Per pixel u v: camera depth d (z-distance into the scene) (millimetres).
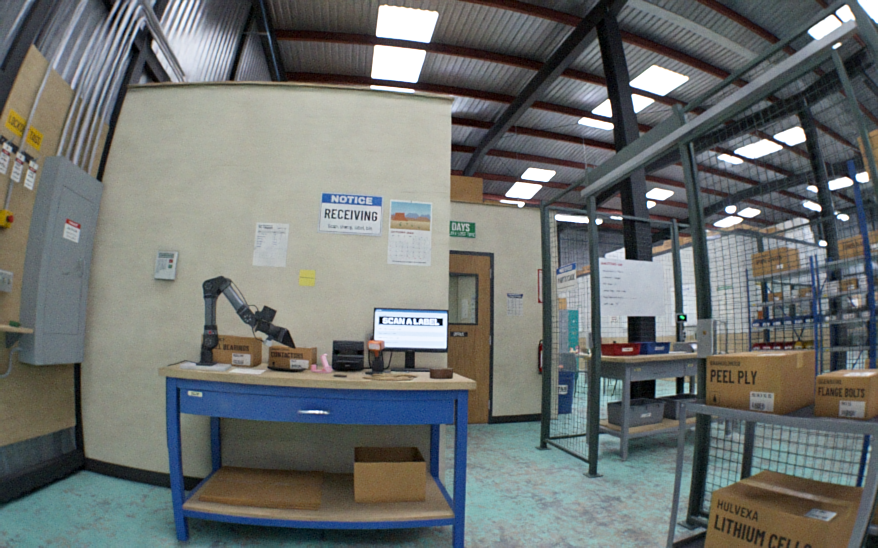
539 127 10208
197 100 2504
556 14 5613
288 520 1619
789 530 829
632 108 4651
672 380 8619
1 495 1014
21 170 1392
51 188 1586
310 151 2629
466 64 7445
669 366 3389
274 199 2533
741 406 1186
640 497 2313
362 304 2558
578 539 1836
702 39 5642
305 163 2610
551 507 2299
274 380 1680
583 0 5292
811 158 5984
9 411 1272
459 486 1805
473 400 4917
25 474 1299
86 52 1839
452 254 5135
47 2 1193
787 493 998
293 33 6231
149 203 2340
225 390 1656
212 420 2158
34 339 1463
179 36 3149
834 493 859
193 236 2383
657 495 2305
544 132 10410
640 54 6452
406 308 2430
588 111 9025
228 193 2472
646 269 4259
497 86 8243
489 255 5237
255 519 1586
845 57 4807
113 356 2146
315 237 2556
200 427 2219
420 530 2006
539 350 5090
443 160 2818
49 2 1211
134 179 2334
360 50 6981
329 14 5887
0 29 920
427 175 2776
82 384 2057
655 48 6001
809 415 954
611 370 3563
